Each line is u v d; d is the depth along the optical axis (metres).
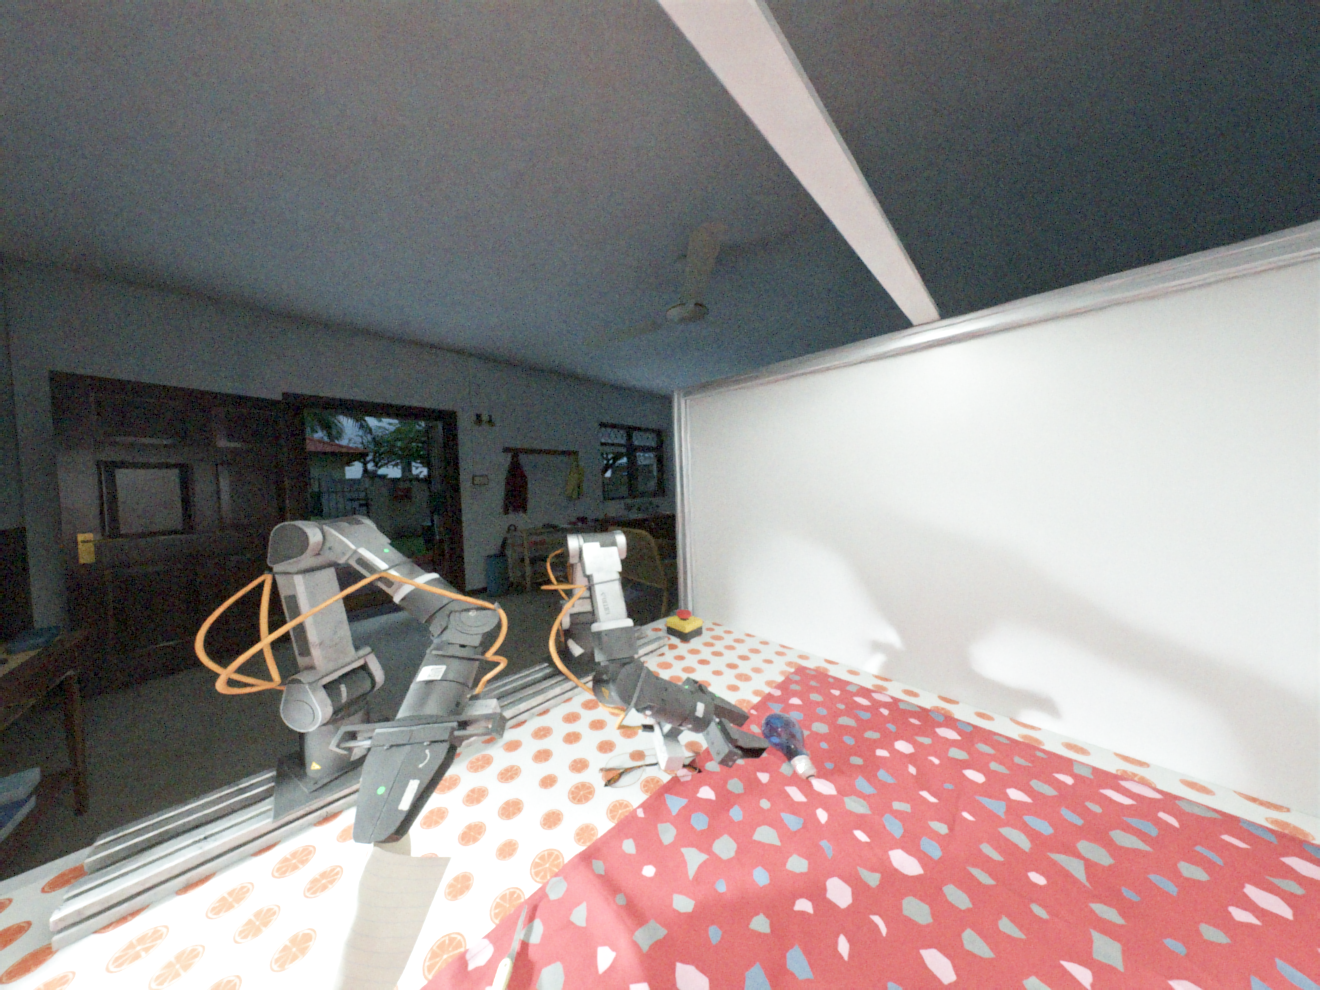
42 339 1.828
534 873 0.380
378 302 2.284
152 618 1.912
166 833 0.408
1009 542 0.595
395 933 0.260
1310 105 1.167
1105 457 0.520
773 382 0.874
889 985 0.290
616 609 0.511
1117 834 0.407
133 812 1.122
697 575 1.072
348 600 3.145
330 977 0.244
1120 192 1.515
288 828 0.425
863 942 0.317
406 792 0.294
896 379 0.696
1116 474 0.514
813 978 0.295
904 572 0.701
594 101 1.106
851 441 0.757
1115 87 1.099
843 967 0.301
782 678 0.739
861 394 0.740
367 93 1.070
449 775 0.511
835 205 0.351
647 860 0.390
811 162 0.302
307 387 2.511
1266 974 0.292
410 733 0.330
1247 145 1.307
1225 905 0.338
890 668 0.726
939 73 1.050
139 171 1.313
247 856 0.404
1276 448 0.429
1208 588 0.466
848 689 0.695
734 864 0.384
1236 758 0.457
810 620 0.837
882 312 2.580
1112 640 0.523
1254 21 0.944
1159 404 0.485
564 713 0.642
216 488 2.105
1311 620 0.419
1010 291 2.321
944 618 0.660
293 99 1.082
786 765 0.514
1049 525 0.562
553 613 2.753
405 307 2.356
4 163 1.270
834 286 2.213
